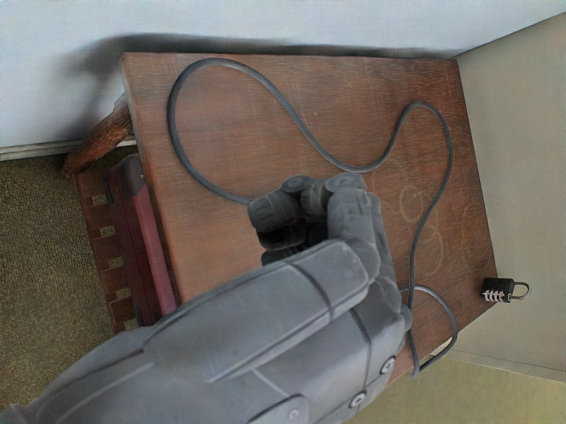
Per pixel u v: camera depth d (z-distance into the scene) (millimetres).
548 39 637
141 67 376
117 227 716
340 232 126
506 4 526
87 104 561
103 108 598
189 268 390
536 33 647
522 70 675
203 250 400
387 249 146
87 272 812
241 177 432
